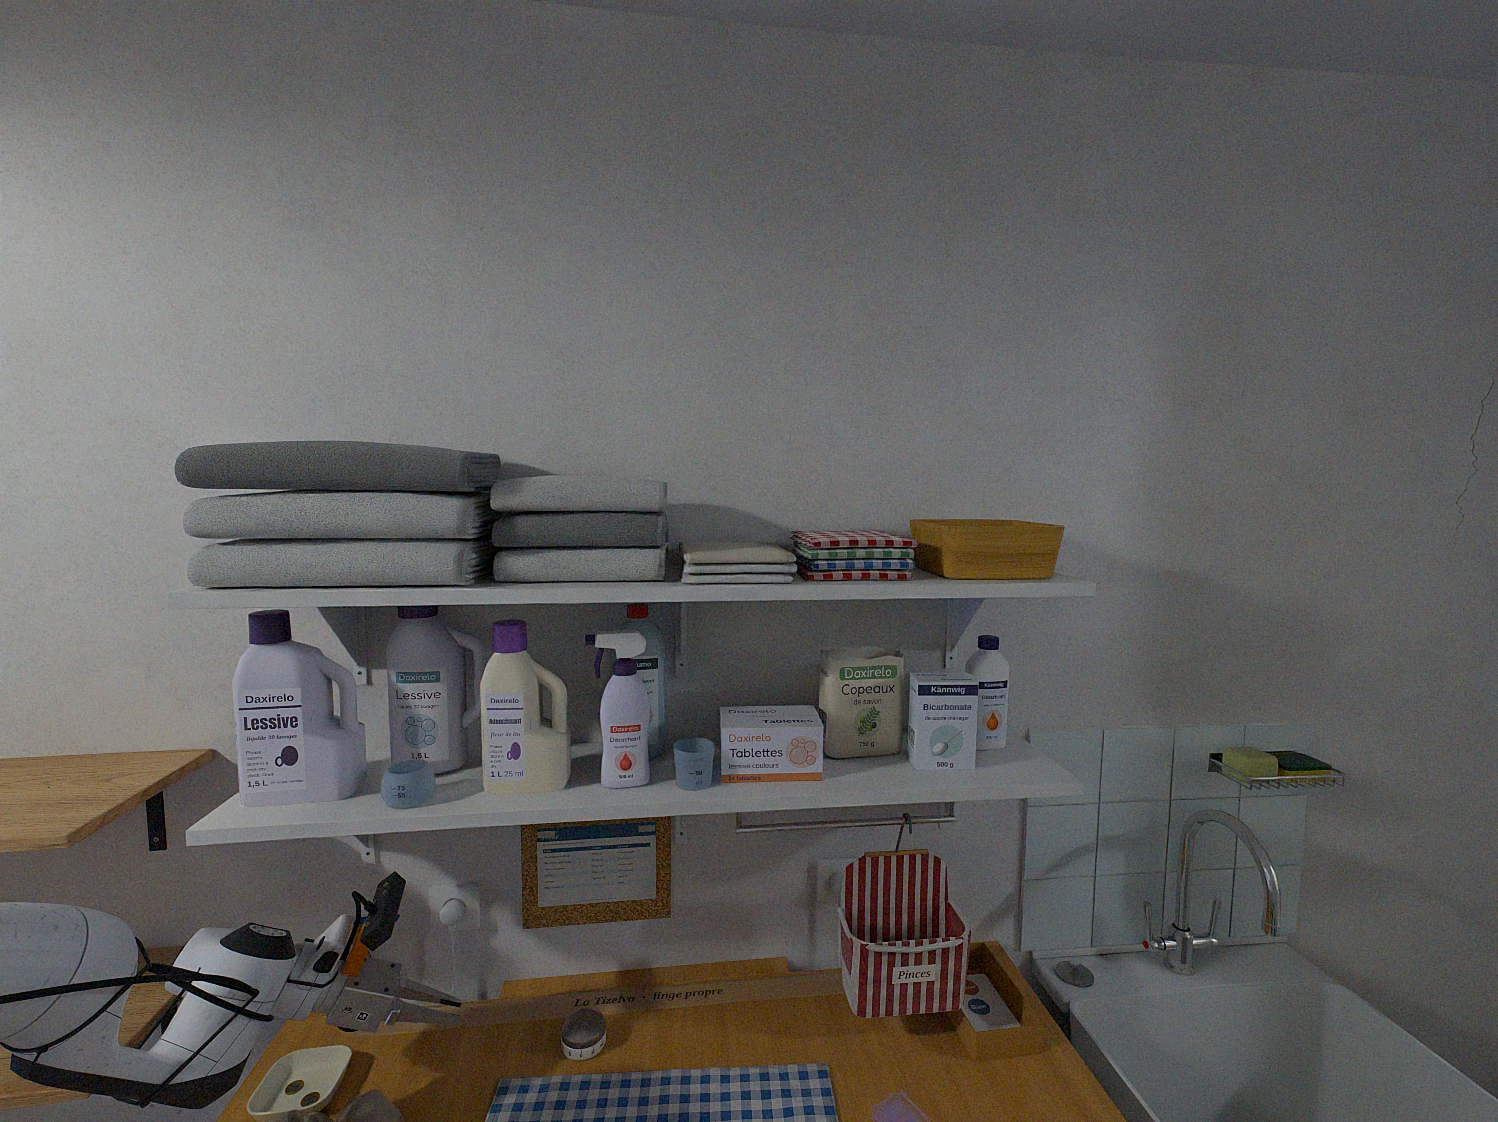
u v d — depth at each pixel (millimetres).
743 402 1220
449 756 1112
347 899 1226
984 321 1260
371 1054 1120
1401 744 1474
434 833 1233
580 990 1255
